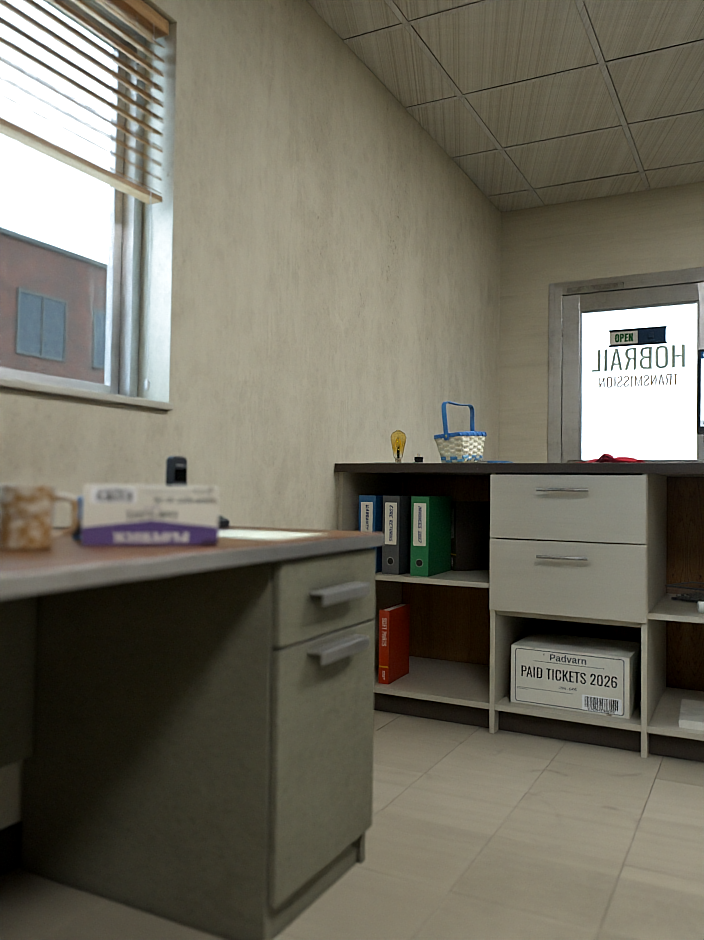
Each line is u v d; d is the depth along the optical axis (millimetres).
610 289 4635
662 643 2903
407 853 1824
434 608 3462
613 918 1559
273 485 2644
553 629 3220
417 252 3761
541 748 2580
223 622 1491
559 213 4802
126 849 1582
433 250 3945
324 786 1582
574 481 2614
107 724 1617
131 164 2082
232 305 2441
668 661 3015
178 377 2213
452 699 2808
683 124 3747
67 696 1672
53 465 1821
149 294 2222
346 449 3111
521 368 4878
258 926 1432
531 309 4861
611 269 4648
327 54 2980
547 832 1947
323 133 2952
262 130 2590
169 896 1528
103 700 1624
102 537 1283
